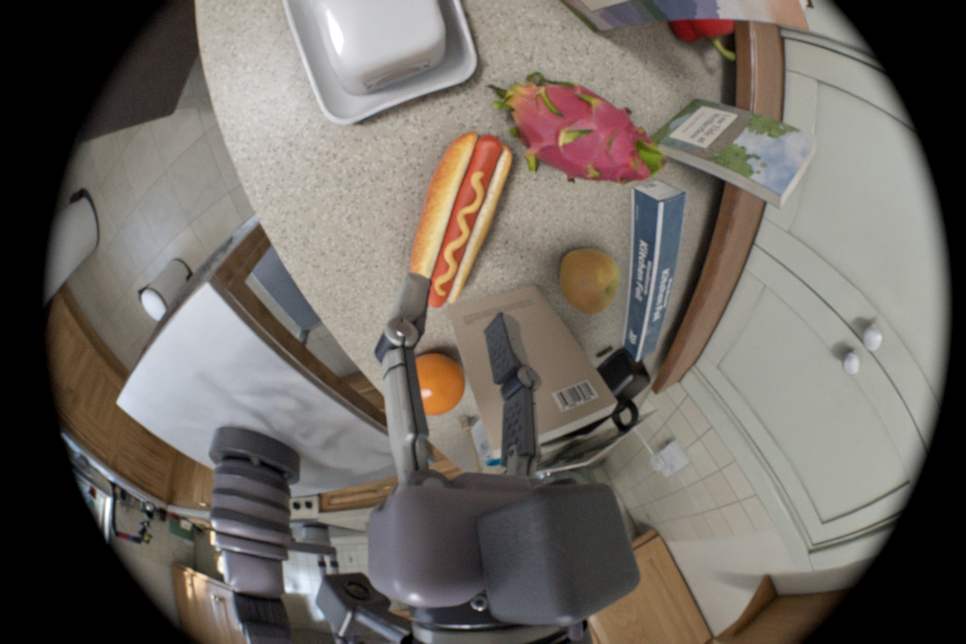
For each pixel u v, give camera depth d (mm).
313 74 112
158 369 184
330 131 158
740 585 294
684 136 207
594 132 150
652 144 152
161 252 630
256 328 238
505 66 166
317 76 116
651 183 275
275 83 113
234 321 212
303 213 189
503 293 316
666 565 682
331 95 133
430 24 94
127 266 508
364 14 77
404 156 193
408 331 89
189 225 667
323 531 867
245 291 237
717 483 474
